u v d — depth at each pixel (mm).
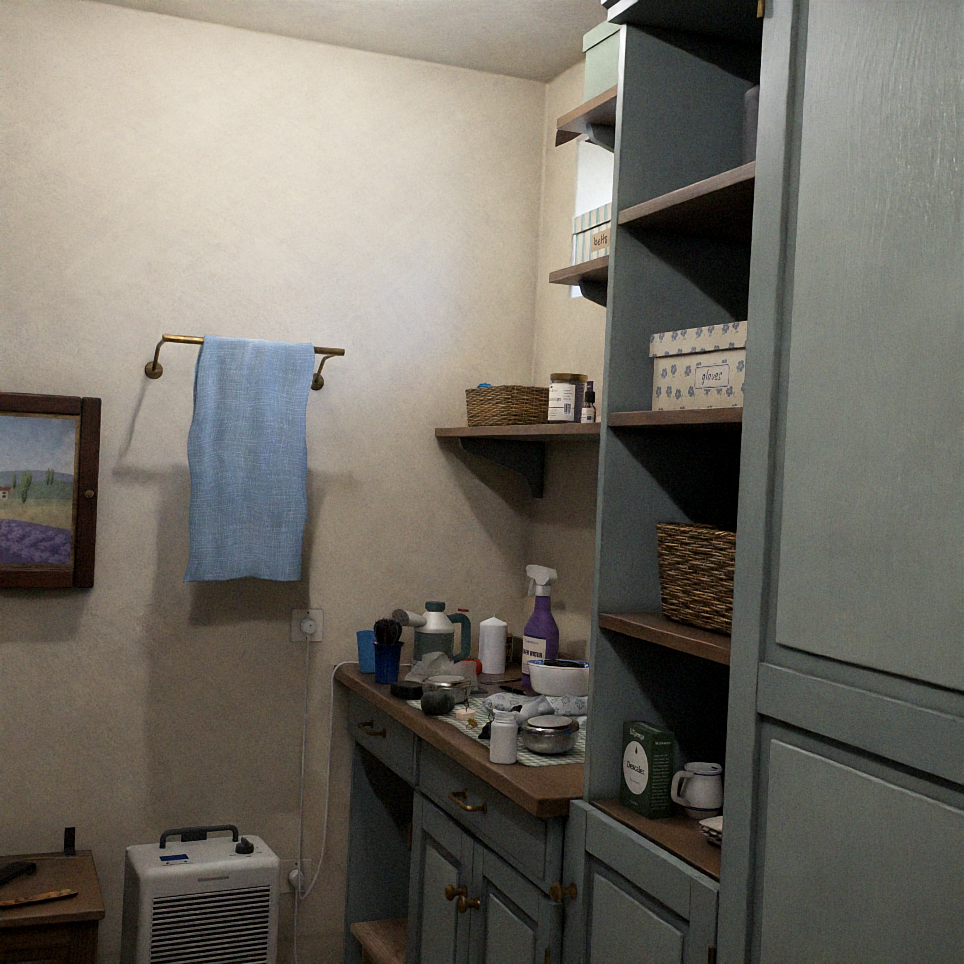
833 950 1372
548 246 3310
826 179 1437
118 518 2976
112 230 2951
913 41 1309
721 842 1736
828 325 1422
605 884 1873
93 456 2882
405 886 3231
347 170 3156
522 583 3369
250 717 3107
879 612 1322
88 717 2964
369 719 2971
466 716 2534
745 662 1543
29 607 2908
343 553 3183
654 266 1995
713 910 1590
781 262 1514
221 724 3081
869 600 1337
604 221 2439
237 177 3055
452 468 3285
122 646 2988
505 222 3320
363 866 3187
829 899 1382
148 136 2975
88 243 2932
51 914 2543
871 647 1332
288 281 3109
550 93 3337
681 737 2039
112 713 2984
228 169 3047
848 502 1376
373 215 3185
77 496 2878
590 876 1933
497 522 3337
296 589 3140
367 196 3178
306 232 3122
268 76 3076
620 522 1986
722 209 1816
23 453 2834
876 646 1324
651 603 2011
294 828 3157
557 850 2014
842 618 1378
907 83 1315
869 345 1354
